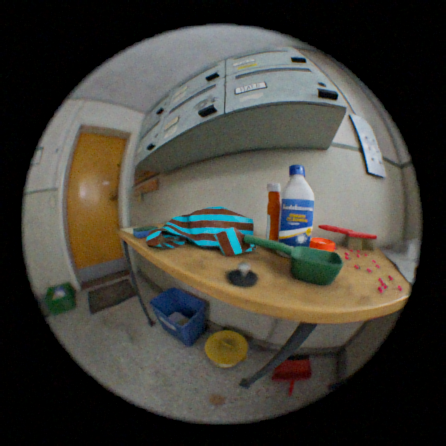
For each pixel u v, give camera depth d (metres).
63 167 0.324
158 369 0.254
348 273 0.127
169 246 0.302
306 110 0.144
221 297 0.150
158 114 0.380
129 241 0.347
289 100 0.135
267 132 0.288
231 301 0.142
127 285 1.001
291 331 0.401
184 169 0.649
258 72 0.137
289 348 0.120
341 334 0.220
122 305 0.697
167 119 0.345
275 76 0.121
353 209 0.255
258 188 0.449
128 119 0.847
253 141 0.358
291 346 0.118
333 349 0.207
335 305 0.076
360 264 0.138
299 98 0.121
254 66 0.130
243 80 0.168
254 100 0.175
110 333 0.350
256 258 0.248
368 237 0.186
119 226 1.232
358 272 0.116
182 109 0.296
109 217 1.096
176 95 0.311
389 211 0.129
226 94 0.205
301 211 0.211
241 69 0.154
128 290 0.928
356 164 0.212
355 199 0.244
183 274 0.187
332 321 0.069
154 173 0.811
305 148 0.323
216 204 0.559
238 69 0.158
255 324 0.514
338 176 0.273
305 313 0.091
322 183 0.315
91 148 0.644
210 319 0.698
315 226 0.350
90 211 0.844
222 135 0.332
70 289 0.377
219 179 0.536
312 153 0.313
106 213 1.052
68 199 0.536
